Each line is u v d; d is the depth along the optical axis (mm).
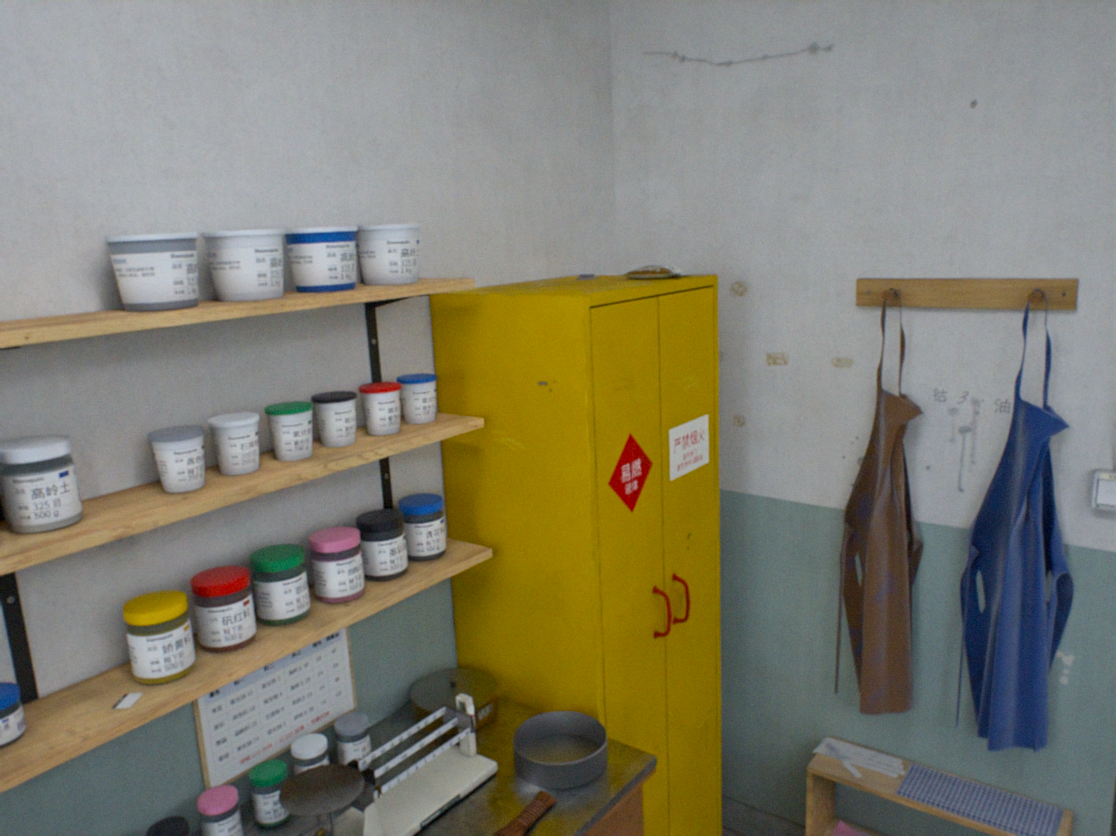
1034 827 2175
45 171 1419
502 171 2274
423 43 2022
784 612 2624
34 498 1328
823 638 2565
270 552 1735
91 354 1503
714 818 2611
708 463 2361
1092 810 2215
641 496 2104
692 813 2490
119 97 1499
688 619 2356
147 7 1521
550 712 2006
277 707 1869
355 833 1684
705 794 2546
